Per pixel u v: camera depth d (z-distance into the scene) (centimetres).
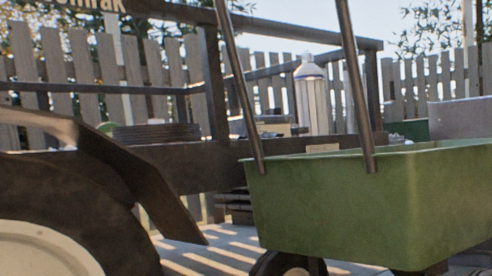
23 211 67.4
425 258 77.6
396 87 420.8
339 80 390.0
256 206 100.3
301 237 92.8
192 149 102.8
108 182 89.9
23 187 67.1
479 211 91.2
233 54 88.4
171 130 108.5
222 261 207.0
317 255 90.9
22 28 223.1
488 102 157.0
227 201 313.5
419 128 322.2
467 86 803.2
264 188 97.1
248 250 225.4
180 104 228.1
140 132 106.1
